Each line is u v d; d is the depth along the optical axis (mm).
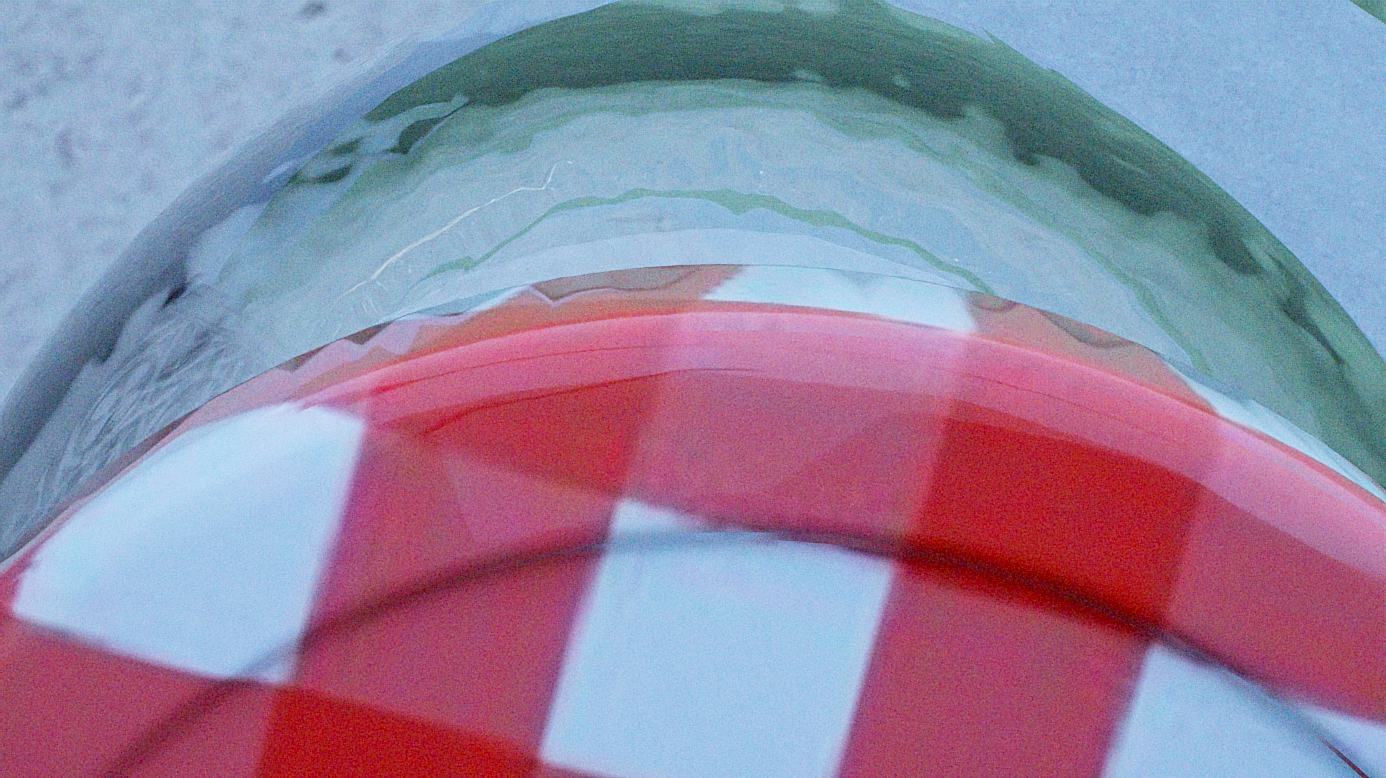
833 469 105
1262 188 1430
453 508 105
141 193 469
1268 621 106
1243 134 1442
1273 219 1423
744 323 105
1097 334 113
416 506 105
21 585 106
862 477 105
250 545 105
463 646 107
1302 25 1465
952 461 105
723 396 105
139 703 106
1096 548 106
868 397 105
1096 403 105
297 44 479
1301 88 1451
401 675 107
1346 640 106
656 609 107
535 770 107
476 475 105
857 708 107
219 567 105
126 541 105
